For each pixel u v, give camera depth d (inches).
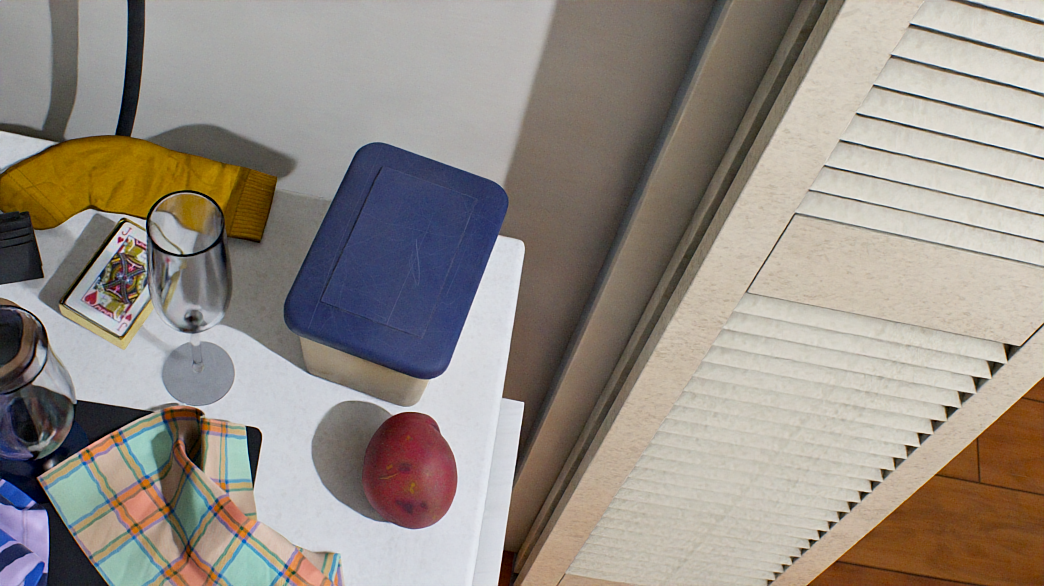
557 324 56.54
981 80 33.46
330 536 36.92
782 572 64.49
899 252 39.77
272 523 36.80
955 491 83.18
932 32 32.23
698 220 43.29
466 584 36.91
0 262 38.14
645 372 48.09
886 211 38.70
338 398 39.29
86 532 35.34
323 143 47.76
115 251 39.51
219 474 36.48
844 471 53.85
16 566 33.53
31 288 39.33
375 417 39.18
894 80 33.33
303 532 36.83
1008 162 35.81
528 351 58.93
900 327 44.16
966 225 38.93
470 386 40.32
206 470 35.86
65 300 38.50
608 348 53.84
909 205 37.76
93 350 38.62
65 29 43.99
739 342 45.83
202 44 43.83
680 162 42.76
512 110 44.70
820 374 47.20
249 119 47.11
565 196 48.53
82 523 35.45
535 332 57.39
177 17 42.79
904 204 37.75
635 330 51.18
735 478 55.57
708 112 40.43
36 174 41.23
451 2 40.57
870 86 33.45
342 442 38.55
